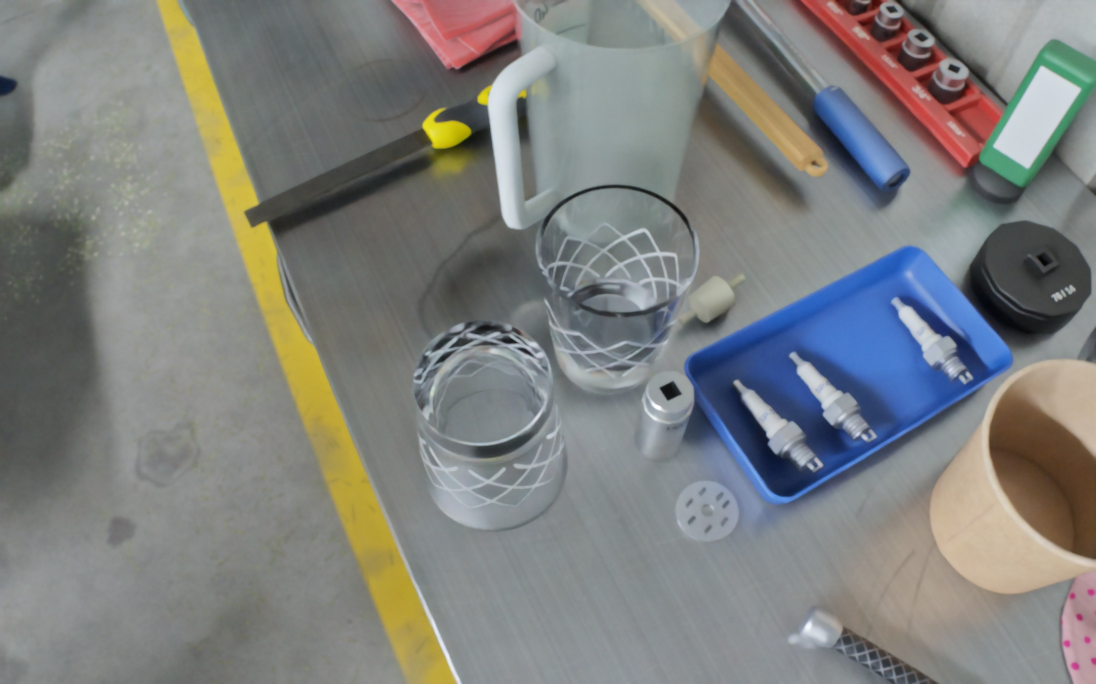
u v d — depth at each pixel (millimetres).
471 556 490
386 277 588
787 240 599
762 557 486
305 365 1534
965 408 531
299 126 663
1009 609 465
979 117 653
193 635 1290
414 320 570
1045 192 621
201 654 1276
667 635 465
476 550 491
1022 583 441
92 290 1626
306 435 1464
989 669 449
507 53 700
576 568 485
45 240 1693
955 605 468
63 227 1709
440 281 586
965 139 627
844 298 565
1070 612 461
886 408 529
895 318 563
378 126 661
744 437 522
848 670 452
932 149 643
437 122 625
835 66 690
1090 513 466
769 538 492
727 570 483
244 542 1368
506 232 606
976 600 469
